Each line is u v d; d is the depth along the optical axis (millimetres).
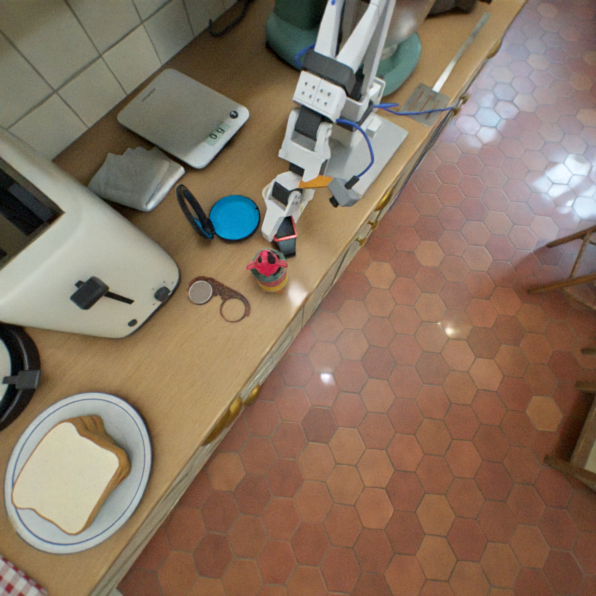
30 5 366
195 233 456
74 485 315
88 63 453
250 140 507
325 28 266
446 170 1567
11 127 421
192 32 564
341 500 1131
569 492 1151
